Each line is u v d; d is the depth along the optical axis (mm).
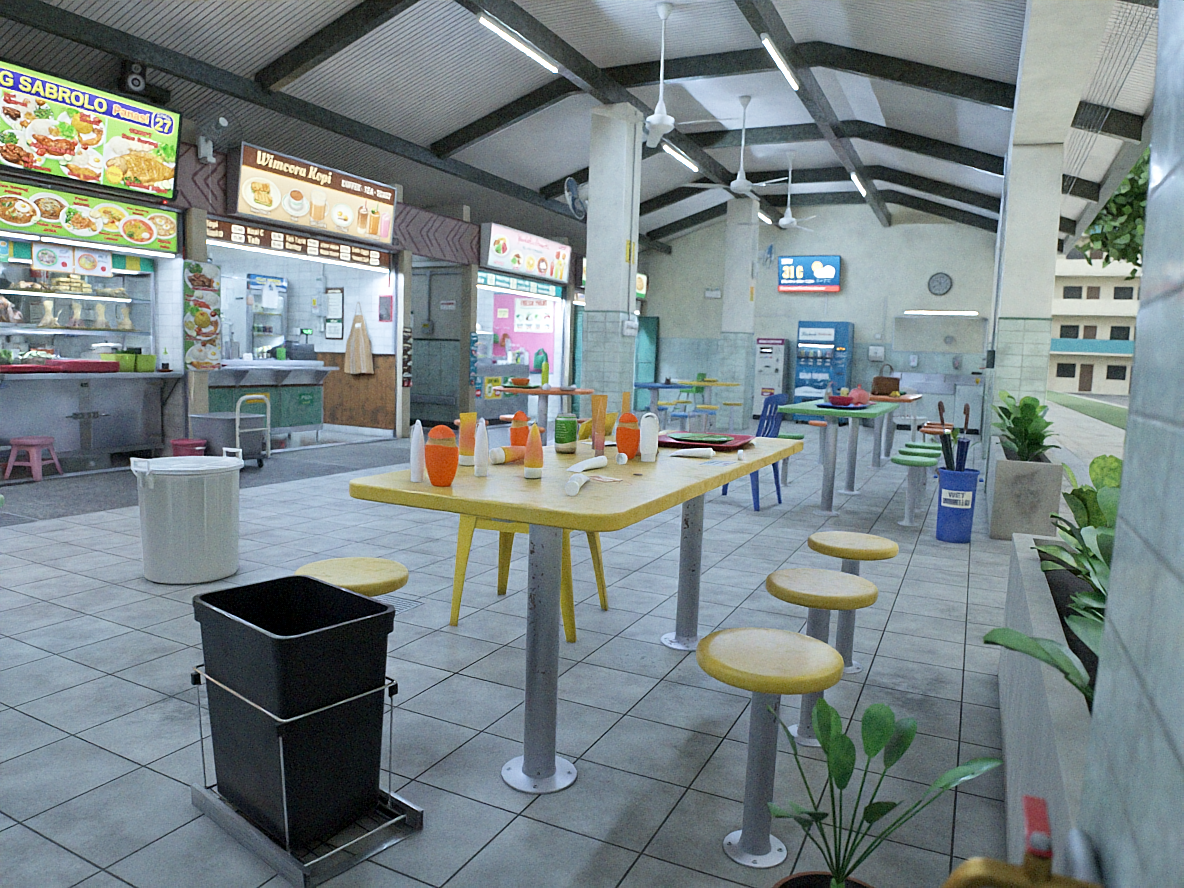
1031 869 619
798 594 2060
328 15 6247
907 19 5907
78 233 6034
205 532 3419
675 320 15881
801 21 6689
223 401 7702
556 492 1672
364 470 6898
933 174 10745
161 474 3325
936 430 7890
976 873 637
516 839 1694
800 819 1074
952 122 8092
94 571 3537
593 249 8058
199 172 6844
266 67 6690
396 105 7943
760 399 14854
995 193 10525
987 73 6405
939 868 1625
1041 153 6426
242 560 3840
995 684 2620
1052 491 4781
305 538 4343
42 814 1679
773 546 4562
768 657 1603
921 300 13858
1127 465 724
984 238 13330
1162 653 537
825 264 14308
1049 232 6453
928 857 1663
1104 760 691
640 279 15515
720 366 12502
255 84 6663
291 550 4072
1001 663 2559
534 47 6447
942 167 10165
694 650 2865
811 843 1710
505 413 12042
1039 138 6279
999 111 7217
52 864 1515
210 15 5857
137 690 2335
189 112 7064
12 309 6081
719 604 3430
